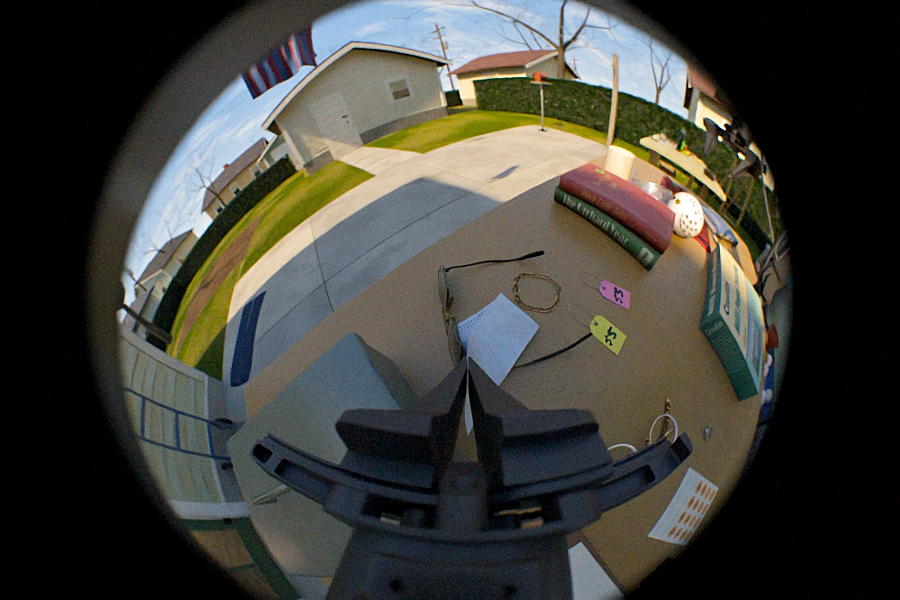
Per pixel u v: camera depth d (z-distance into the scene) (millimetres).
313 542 51
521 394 170
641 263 200
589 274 219
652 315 162
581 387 155
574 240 254
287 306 1447
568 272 228
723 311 73
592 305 197
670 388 109
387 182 2303
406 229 1582
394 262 1393
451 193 1766
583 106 2639
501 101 4480
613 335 170
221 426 788
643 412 113
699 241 172
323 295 1392
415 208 1741
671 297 160
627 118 1907
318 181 3565
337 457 99
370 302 272
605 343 169
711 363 84
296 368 239
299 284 1562
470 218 1486
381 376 133
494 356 180
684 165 384
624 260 214
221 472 500
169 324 3465
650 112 1243
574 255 240
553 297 216
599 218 240
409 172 2339
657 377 124
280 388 225
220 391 1065
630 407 123
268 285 1741
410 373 207
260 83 261
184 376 701
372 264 1439
